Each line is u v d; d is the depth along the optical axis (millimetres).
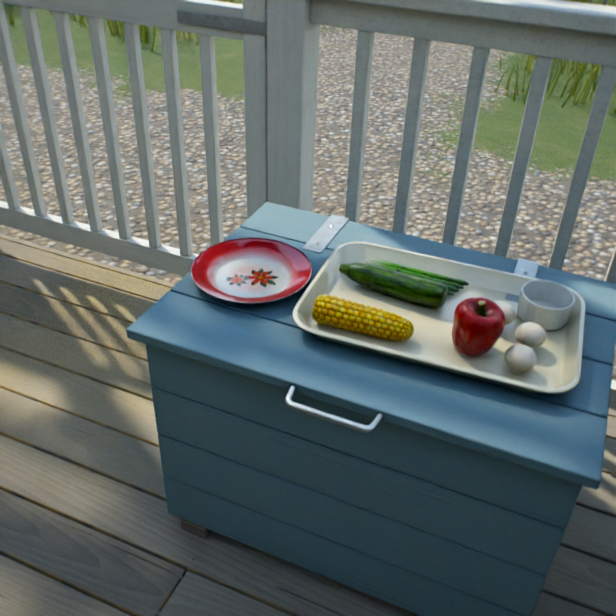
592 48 1276
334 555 1263
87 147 1924
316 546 1271
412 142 1515
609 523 1485
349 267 1235
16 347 1893
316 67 1563
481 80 1387
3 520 1434
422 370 1067
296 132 1583
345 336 1127
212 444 1236
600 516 1499
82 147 1913
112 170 1913
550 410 1004
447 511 1082
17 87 1909
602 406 1016
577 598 1337
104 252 2094
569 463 921
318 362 1074
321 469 1151
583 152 1381
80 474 1541
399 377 1052
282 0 1435
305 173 1667
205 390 1165
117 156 1889
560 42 1292
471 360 1089
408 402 1007
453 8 1309
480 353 1078
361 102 1514
